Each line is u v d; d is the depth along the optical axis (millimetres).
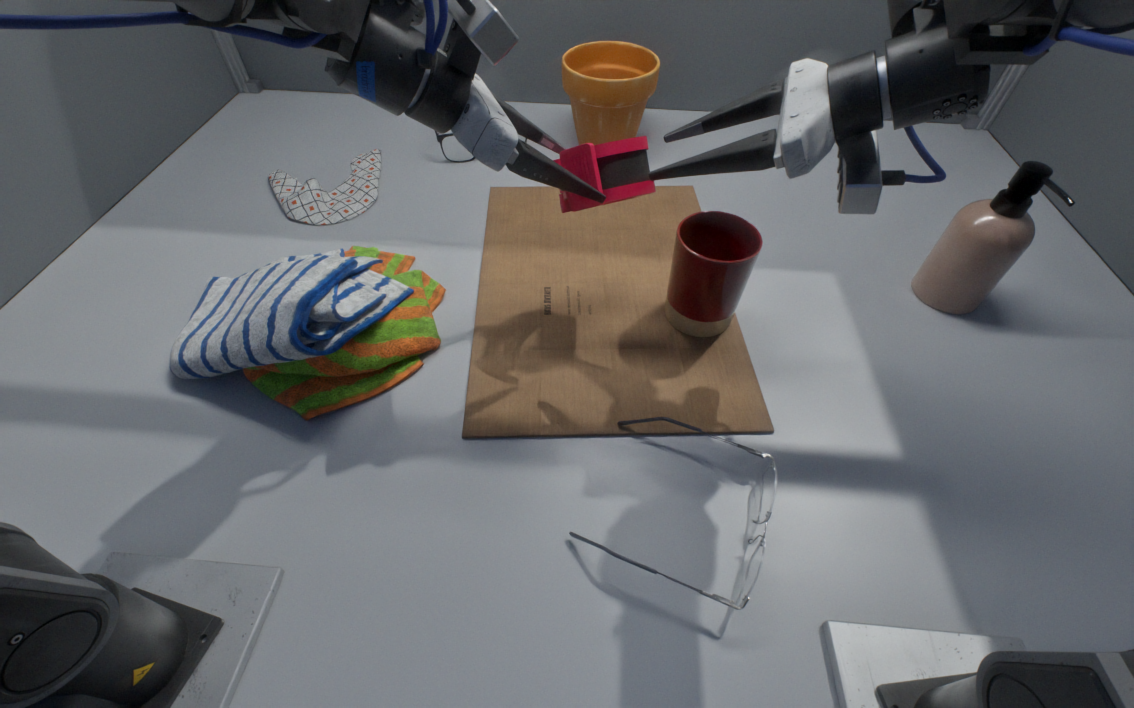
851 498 467
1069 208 740
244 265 662
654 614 404
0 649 245
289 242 692
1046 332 601
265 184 780
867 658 378
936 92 340
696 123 464
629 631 396
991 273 568
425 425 512
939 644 384
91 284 637
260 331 485
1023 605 411
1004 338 594
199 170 803
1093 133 712
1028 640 395
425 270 659
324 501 461
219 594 402
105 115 719
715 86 912
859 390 545
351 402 521
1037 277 662
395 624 398
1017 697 254
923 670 373
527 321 598
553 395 532
